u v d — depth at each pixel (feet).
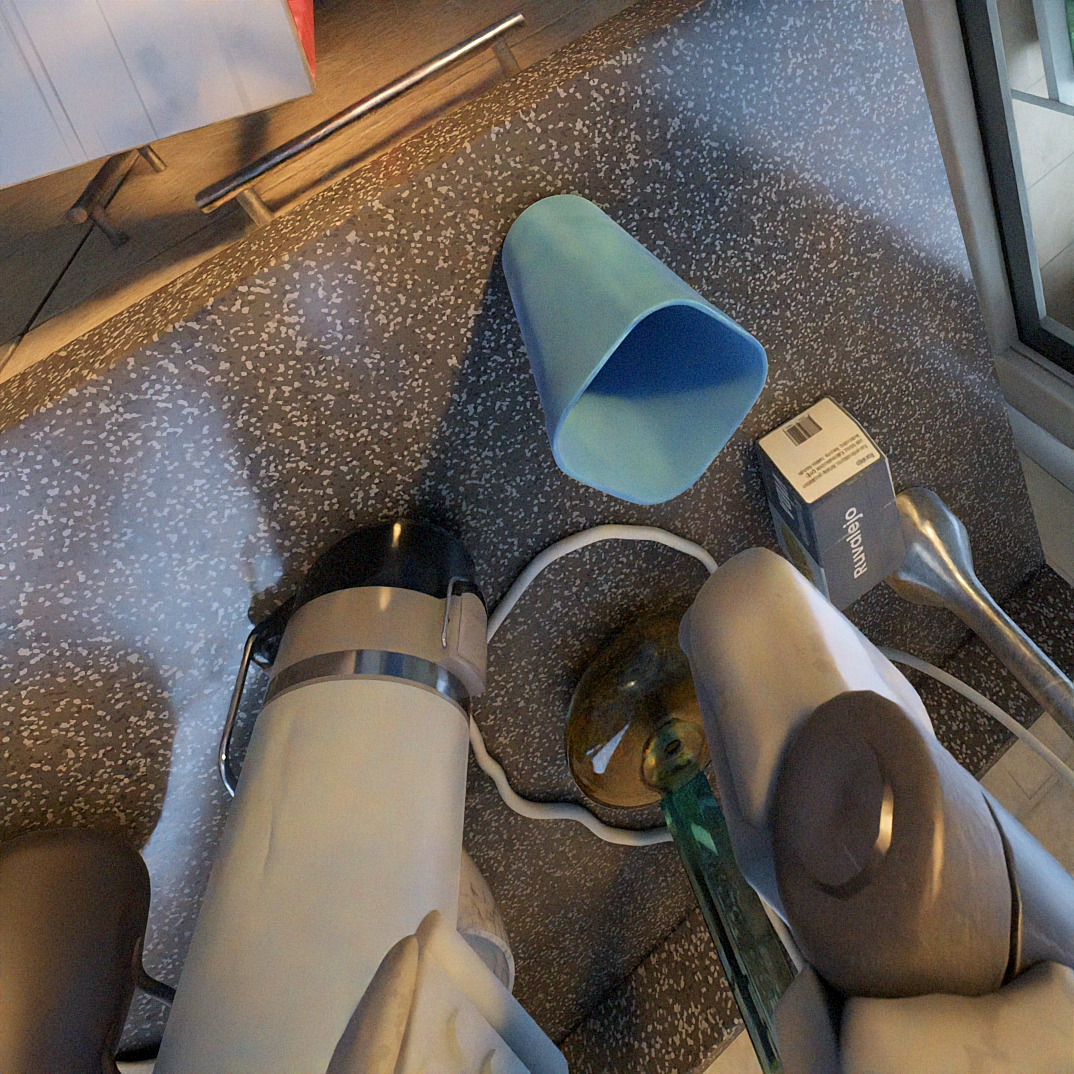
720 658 0.174
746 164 1.032
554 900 1.279
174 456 0.800
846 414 1.183
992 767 1.501
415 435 0.921
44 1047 0.688
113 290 1.253
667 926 1.450
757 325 1.123
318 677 0.742
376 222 0.827
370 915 0.593
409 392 0.901
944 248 1.264
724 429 0.680
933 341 1.320
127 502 0.792
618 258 0.699
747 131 1.017
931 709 1.581
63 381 0.761
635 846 1.337
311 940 0.572
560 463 0.599
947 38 1.609
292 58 0.943
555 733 1.170
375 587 0.822
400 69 1.702
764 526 1.255
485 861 1.179
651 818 1.336
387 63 1.802
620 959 1.411
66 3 0.828
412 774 0.686
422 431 0.923
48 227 1.825
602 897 1.335
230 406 0.812
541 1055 0.185
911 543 1.316
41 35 0.826
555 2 1.636
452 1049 0.172
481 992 0.186
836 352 1.216
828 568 1.107
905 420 1.346
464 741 0.763
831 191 1.115
